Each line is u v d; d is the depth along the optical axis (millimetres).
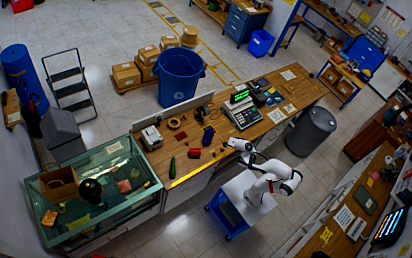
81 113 3159
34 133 2678
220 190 2223
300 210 3009
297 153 3499
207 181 2578
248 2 4563
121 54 4067
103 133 3057
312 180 3347
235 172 3157
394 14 4578
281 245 2668
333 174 3499
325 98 4640
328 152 3756
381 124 3129
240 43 4857
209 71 4294
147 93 3650
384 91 5131
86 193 1462
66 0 4840
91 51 3955
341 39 5990
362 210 2166
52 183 1567
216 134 2324
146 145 2052
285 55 5266
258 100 2575
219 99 2623
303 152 3436
